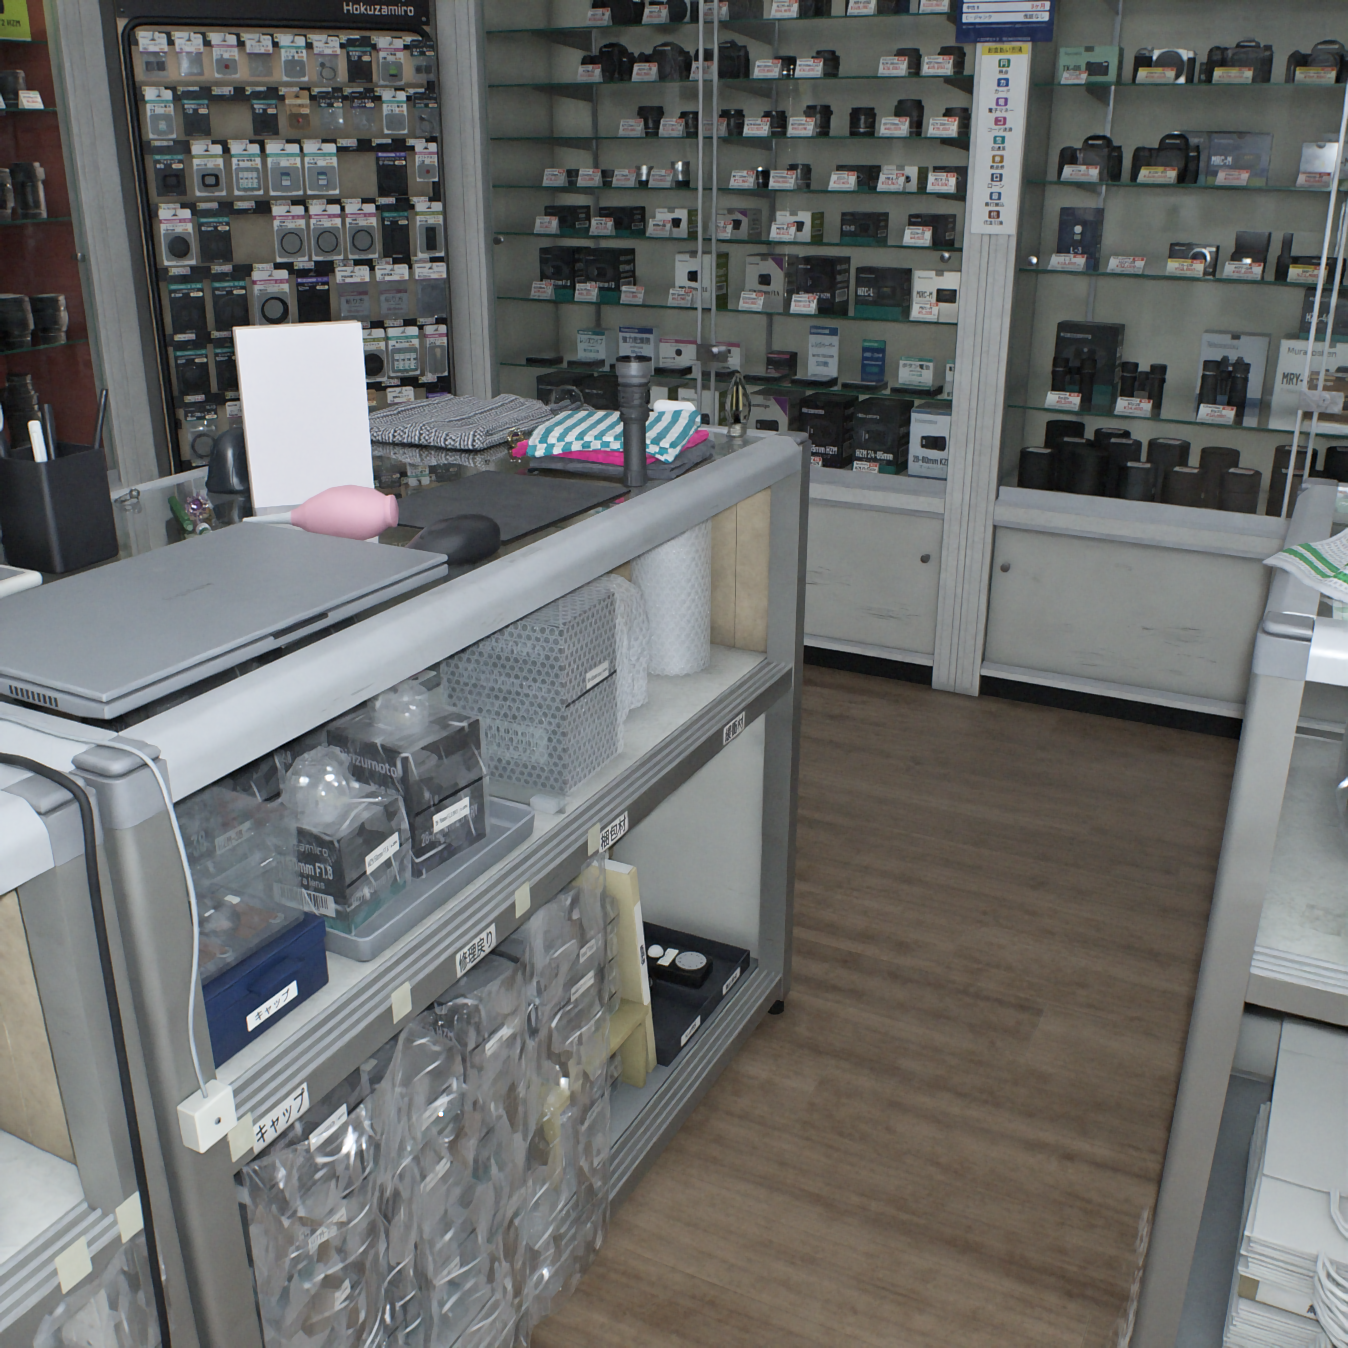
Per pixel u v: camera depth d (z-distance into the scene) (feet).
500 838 4.437
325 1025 3.633
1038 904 7.962
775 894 6.666
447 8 11.106
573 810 4.828
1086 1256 5.400
